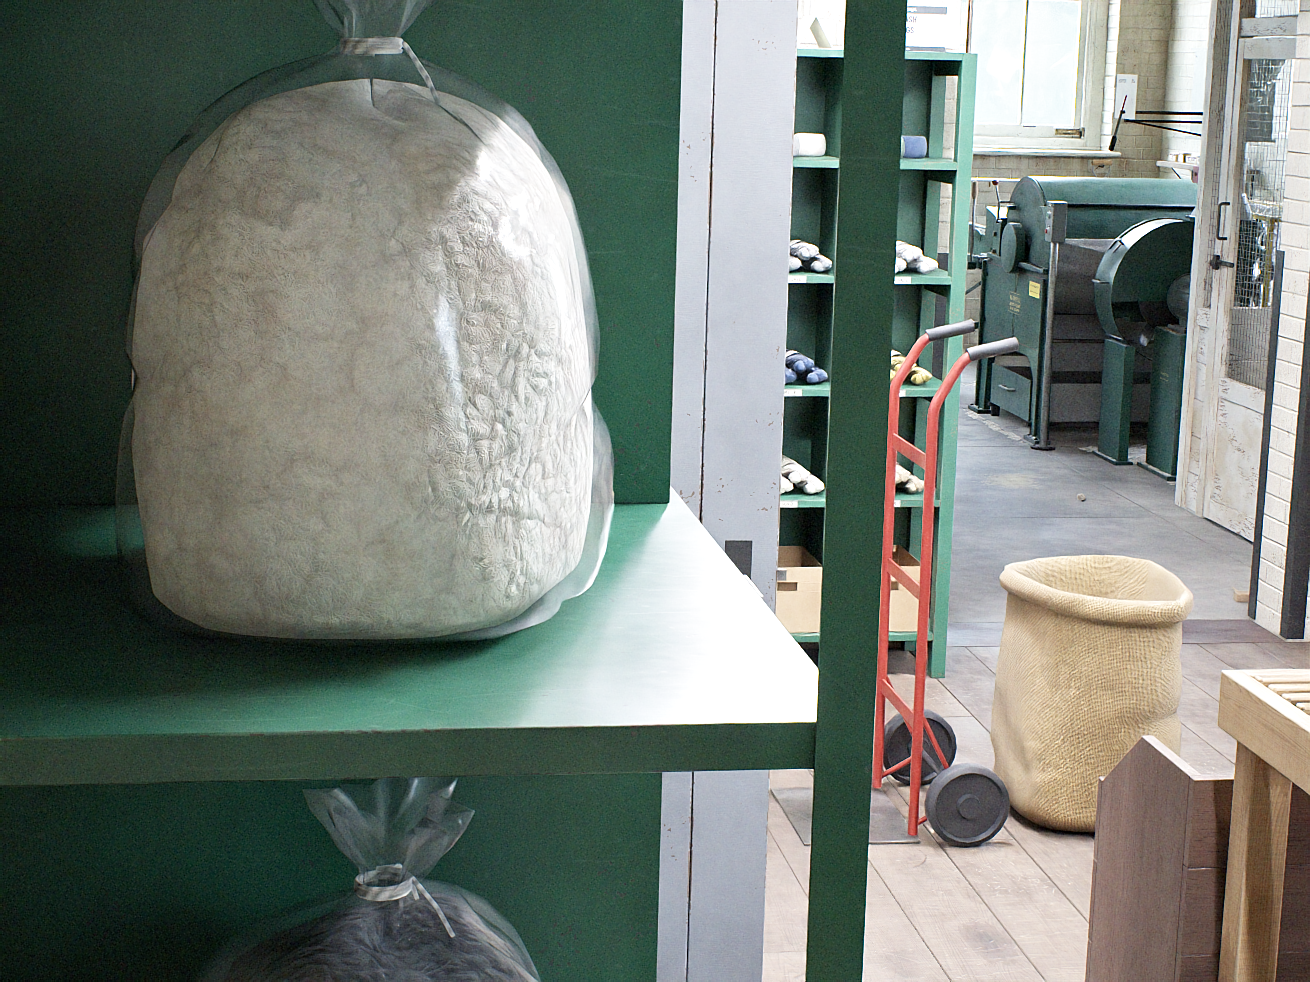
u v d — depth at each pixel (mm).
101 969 1961
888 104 1243
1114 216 10910
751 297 3435
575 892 2012
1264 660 6954
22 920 1942
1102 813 4081
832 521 1285
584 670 1412
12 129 1812
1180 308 10017
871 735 1315
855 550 1291
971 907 4841
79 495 1878
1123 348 10275
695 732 1305
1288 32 8337
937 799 5187
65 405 1861
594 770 1300
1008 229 11173
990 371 11742
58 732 1256
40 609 1529
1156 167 14115
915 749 5205
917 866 5081
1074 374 11723
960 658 6886
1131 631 5179
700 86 3365
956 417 6499
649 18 1870
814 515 6769
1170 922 3755
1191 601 5236
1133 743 5230
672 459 3473
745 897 3627
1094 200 10940
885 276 1262
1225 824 3673
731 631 1518
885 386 1274
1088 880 5021
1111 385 10432
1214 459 9042
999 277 11510
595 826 2003
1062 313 11379
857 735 1313
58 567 1654
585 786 1994
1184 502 9374
